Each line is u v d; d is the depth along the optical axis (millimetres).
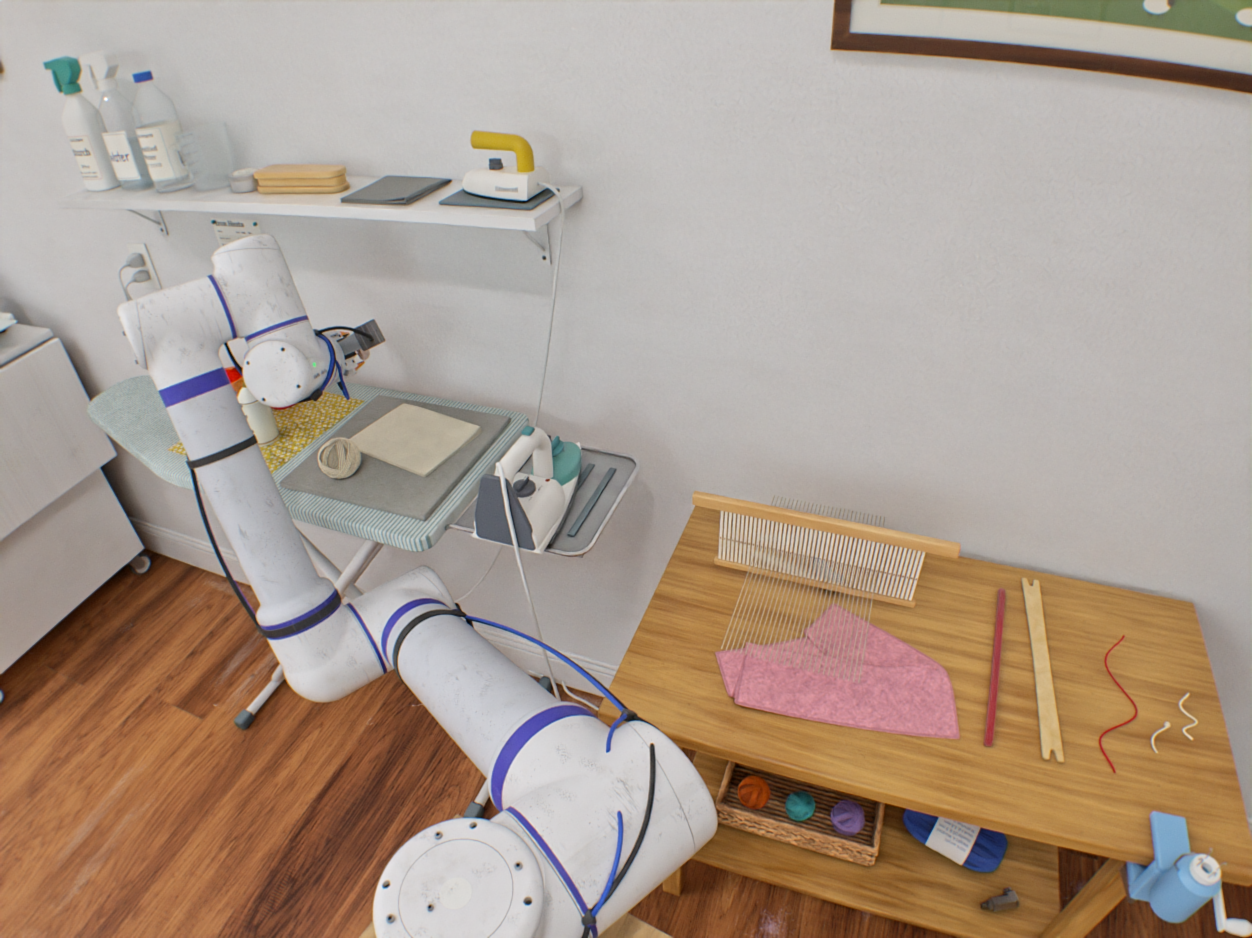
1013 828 877
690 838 727
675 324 1227
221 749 1817
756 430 1293
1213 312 908
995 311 1024
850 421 1216
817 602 1195
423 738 1845
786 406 1243
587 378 1357
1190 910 740
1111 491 1115
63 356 1859
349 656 1122
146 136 1217
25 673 2011
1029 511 1190
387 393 1468
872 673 1062
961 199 954
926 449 1195
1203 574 1133
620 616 1732
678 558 1290
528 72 1058
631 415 1372
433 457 1254
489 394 1466
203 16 1177
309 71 1176
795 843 1367
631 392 1341
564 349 1337
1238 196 818
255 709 1892
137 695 1954
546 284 1269
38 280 1808
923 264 1024
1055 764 935
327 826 1650
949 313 1051
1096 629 1116
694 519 1372
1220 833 830
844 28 863
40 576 1968
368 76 1147
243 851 1595
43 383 1818
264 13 1137
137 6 1206
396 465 1246
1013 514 1205
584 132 1085
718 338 1213
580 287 1249
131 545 2259
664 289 1195
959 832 1294
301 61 1170
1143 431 1040
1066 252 941
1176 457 1042
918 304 1060
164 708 1919
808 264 1086
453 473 1224
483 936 595
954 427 1154
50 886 1500
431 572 1229
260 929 1453
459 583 1888
